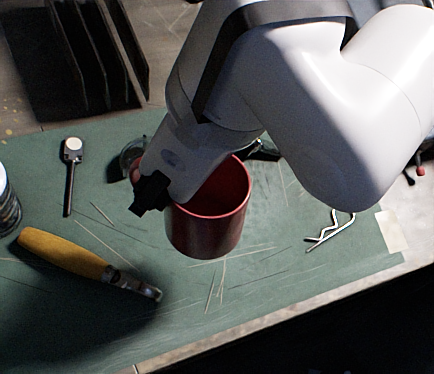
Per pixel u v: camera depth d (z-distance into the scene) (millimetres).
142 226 726
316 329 1585
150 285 686
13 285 658
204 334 717
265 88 318
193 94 370
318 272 792
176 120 410
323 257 800
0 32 729
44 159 706
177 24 818
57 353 655
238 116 371
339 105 313
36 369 643
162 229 733
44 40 746
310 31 311
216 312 729
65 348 659
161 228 733
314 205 817
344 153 318
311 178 336
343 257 811
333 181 329
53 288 671
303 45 310
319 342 1578
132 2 803
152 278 713
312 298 779
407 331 1680
